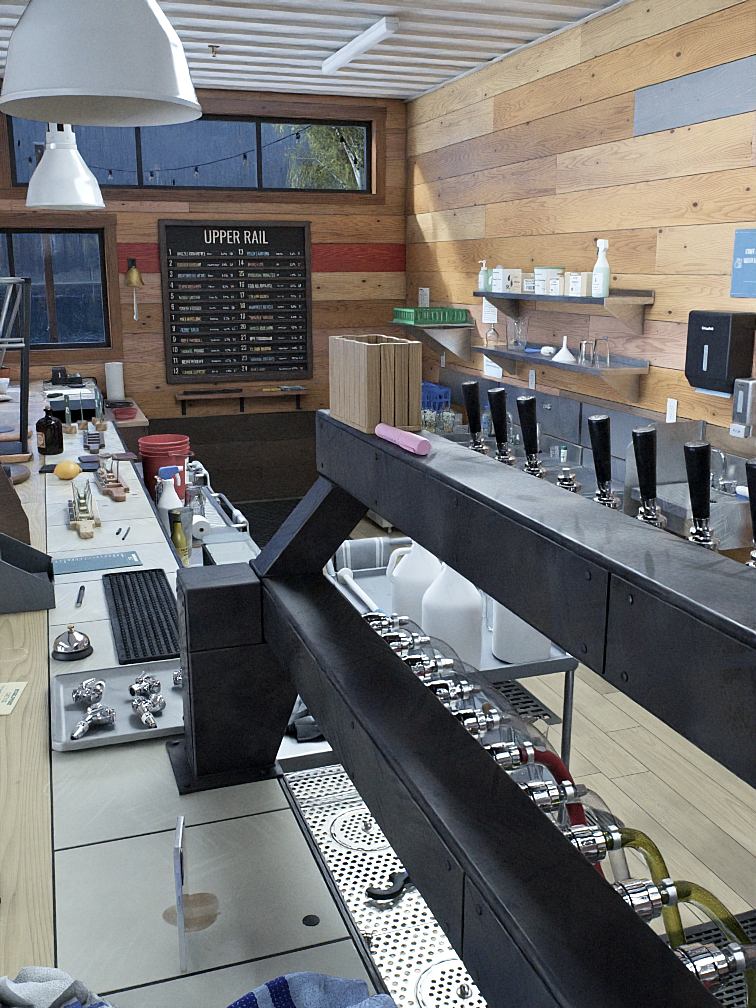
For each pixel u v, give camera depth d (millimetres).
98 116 1443
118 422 6013
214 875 1267
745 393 3899
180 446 4218
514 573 902
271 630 1421
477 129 6257
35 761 1562
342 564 3125
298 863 1293
